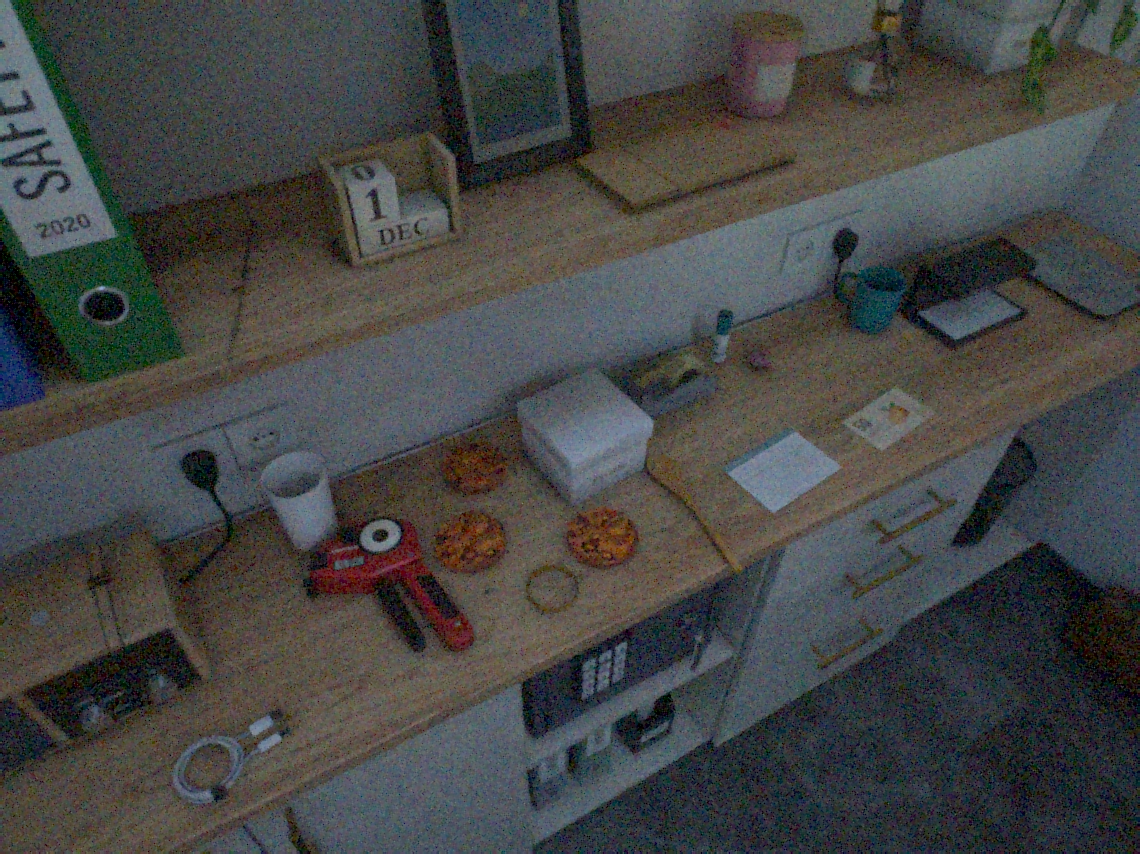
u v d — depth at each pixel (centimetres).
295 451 108.9
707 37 99.5
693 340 138.2
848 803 169.3
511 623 98.2
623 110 96.5
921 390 129.1
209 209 79.3
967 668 191.6
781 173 85.5
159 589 85.0
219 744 87.3
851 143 90.7
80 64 68.8
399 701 90.9
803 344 137.2
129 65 70.6
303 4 74.5
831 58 108.9
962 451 121.5
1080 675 190.6
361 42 79.2
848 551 130.6
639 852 162.2
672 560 105.1
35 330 65.5
